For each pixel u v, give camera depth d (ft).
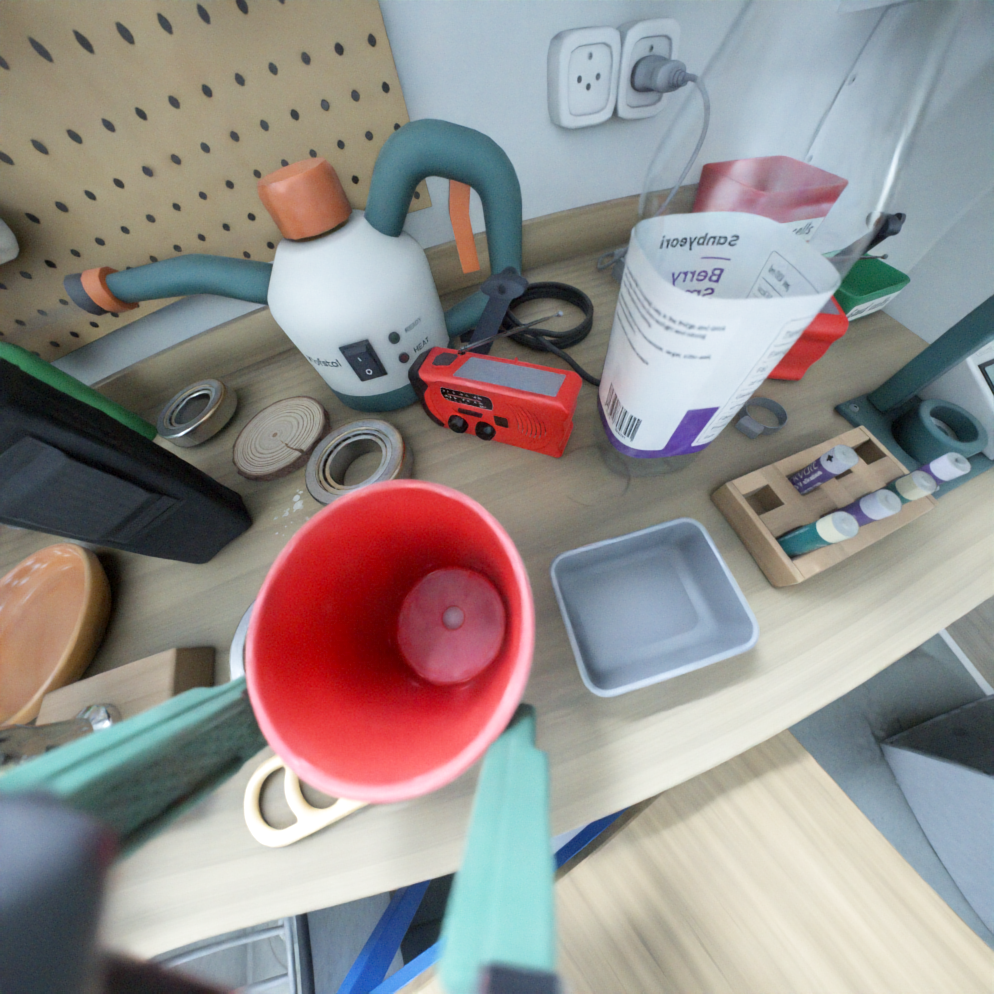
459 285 1.139
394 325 0.672
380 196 0.554
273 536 0.748
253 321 0.987
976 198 1.527
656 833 0.642
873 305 0.792
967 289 1.715
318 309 0.594
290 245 0.583
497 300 0.567
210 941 1.244
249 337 1.025
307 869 0.443
